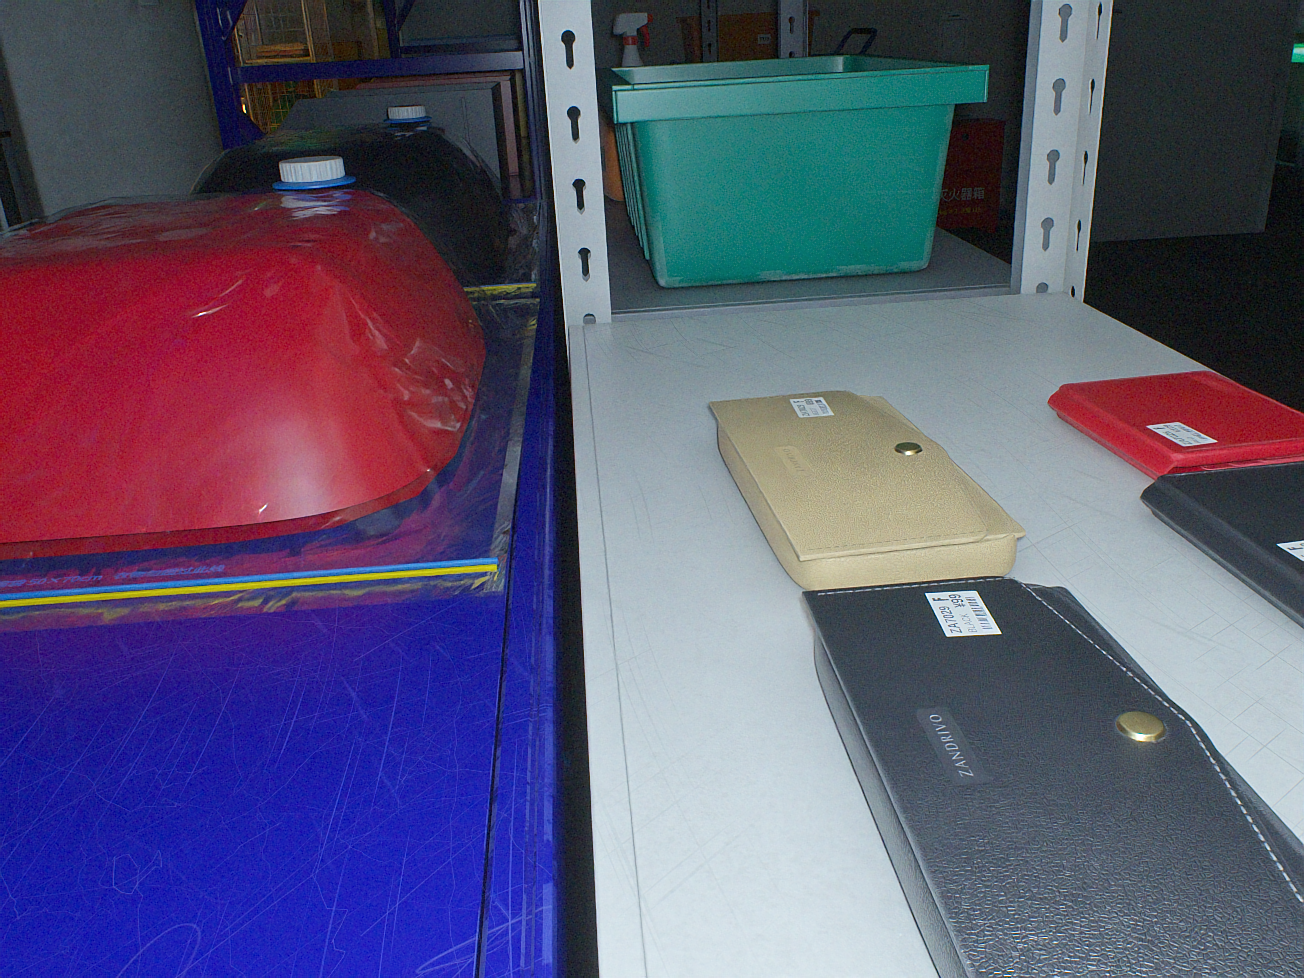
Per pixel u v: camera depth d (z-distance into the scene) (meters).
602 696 0.387
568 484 1.980
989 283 0.929
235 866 0.378
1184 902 0.255
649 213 0.932
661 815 0.327
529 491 0.672
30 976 0.338
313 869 0.375
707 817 0.325
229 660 0.505
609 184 1.438
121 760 0.438
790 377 0.716
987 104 5.658
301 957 0.339
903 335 0.794
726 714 0.373
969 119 5.510
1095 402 0.587
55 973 0.338
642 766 0.349
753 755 0.351
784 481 0.497
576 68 0.801
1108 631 0.410
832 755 0.349
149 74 5.272
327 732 0.449
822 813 0.324
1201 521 0.459
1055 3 0.812
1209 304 4.179
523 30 1.689
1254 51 5.016
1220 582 0.440
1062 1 0.812
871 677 0.347
